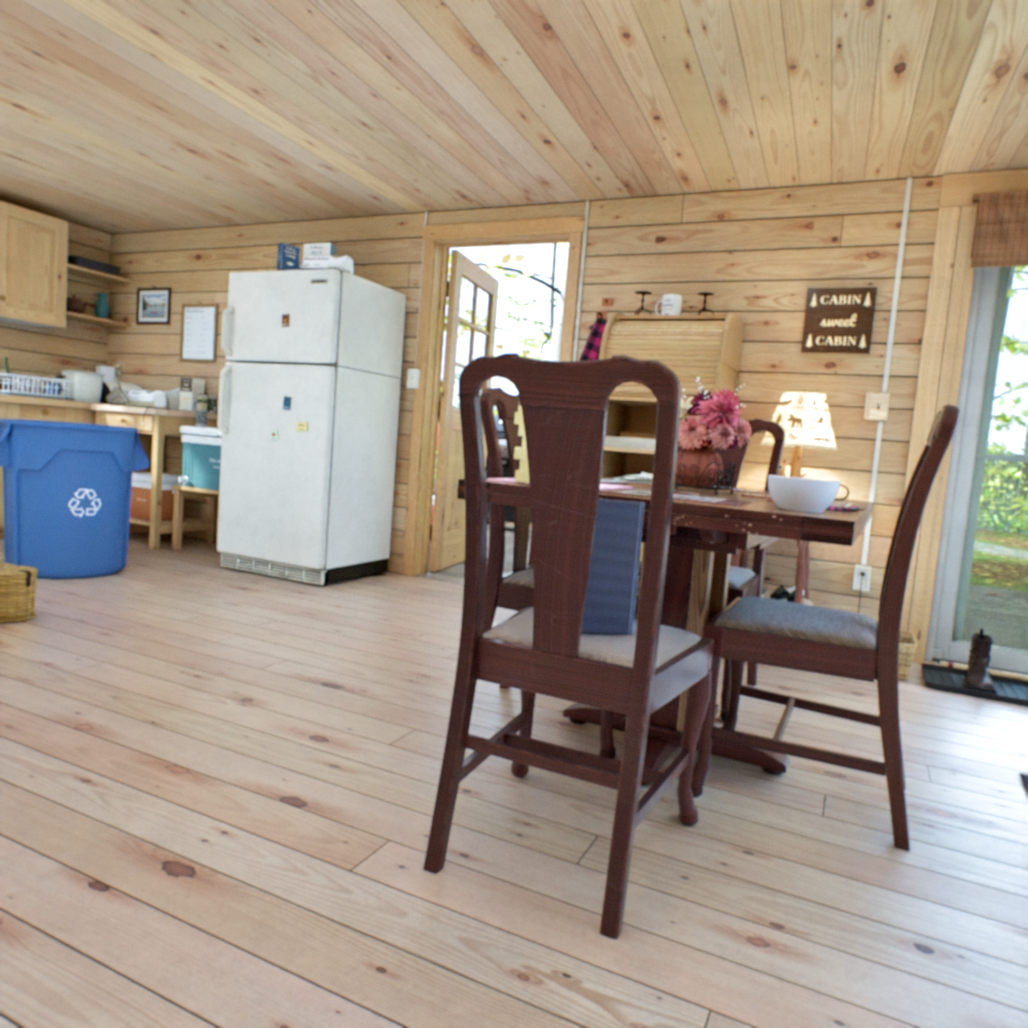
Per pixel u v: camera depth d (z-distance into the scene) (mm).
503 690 2597
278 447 4068
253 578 4142
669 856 1605
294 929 1278
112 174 4202
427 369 4481
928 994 1241
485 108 2999
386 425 4398
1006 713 2784
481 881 1460
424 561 4665
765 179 3515
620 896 1324
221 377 4146
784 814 1840
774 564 3682
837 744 2336
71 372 4972
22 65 2941
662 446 1282
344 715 2255
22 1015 1053
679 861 1589
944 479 3338
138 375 5546
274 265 4946
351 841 1566
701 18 2270
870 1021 1170
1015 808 1977
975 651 3131
